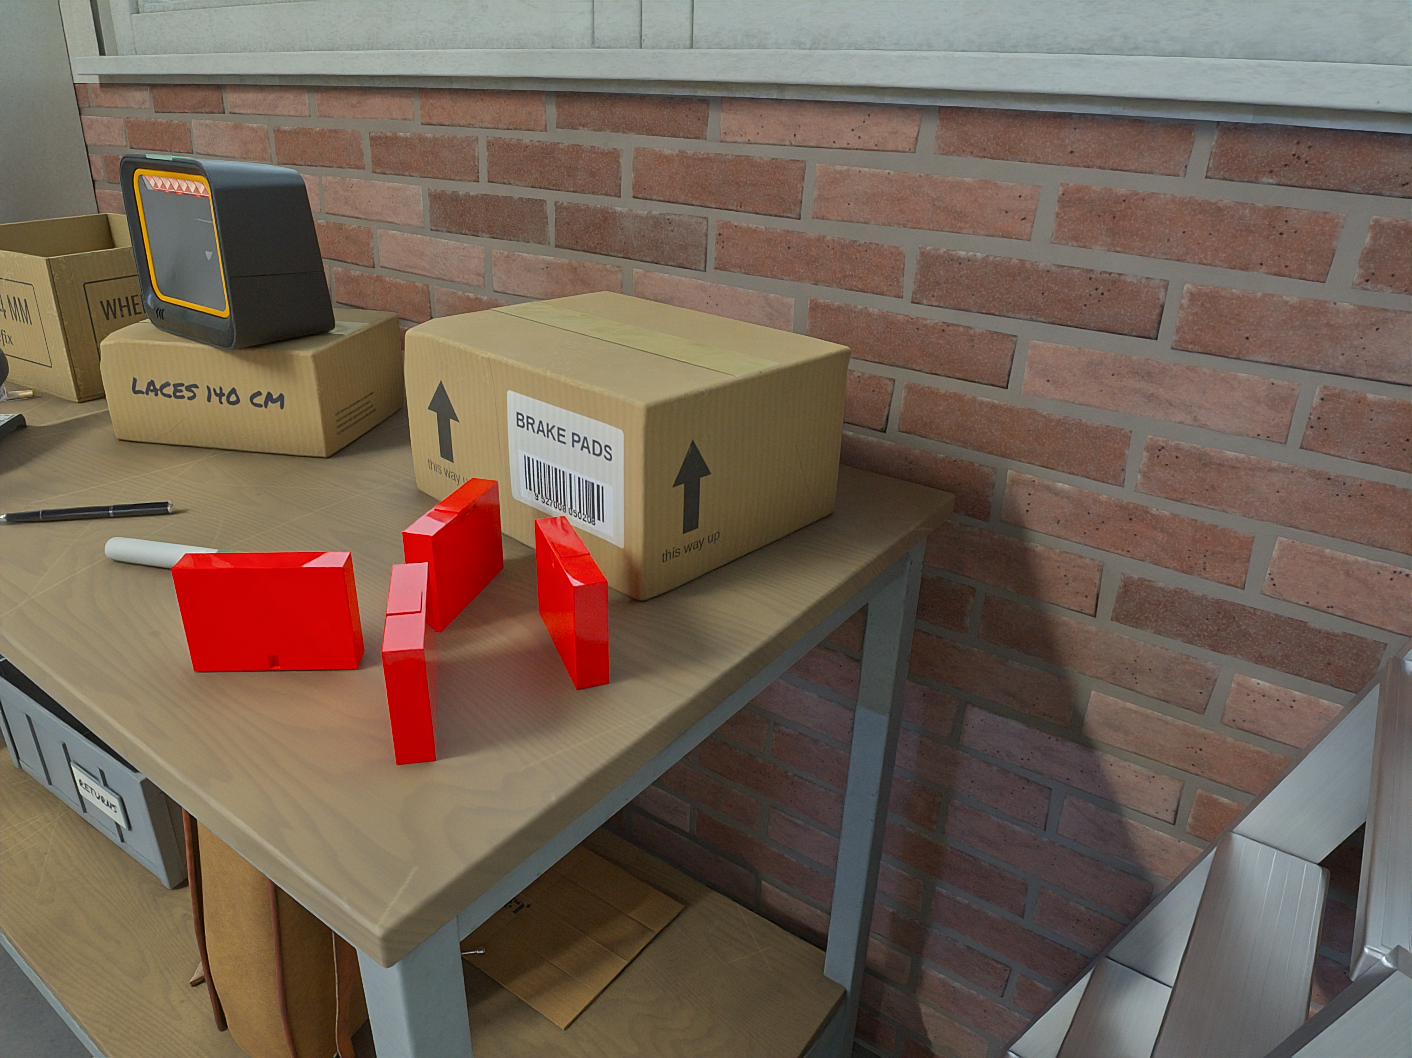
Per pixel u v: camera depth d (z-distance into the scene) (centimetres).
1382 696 60.7
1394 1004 39.1
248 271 77.6
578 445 62.8
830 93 84.1
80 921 107.8
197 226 77.9
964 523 90.4
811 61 80.5
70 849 118.0
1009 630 91.0
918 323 86.4
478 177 112.8
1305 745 78.1
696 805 126.4
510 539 71.6
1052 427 82.4
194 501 76.1
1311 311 68.1
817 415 71.3
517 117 106.1
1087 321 77.7
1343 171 64.4
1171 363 75.2
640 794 132.1
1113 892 93.4
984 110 77.2
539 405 64.4
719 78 86.0
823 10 85.0
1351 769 68.5
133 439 87.6
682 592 65.0
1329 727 69.3
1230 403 73.5
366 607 61.7
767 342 72.0
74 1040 117.3
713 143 93.0
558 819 46.0
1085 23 73.3
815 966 106.6
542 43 104.3
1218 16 68.0
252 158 138.0
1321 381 69.5
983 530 89.4
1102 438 80.2
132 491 77.5
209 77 138.2
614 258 104.8
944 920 107.4
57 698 54.3
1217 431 74.8
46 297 94.0
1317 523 72.5
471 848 42.5
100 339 98.4
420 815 44.3
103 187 167.8
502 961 105.2
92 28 152.7
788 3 86.7
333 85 122.6
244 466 83.3
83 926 107.2
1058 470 83.4
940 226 82.5
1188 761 84.7
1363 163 63.5
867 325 89.4
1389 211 63.8
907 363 88.3
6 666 126.8
